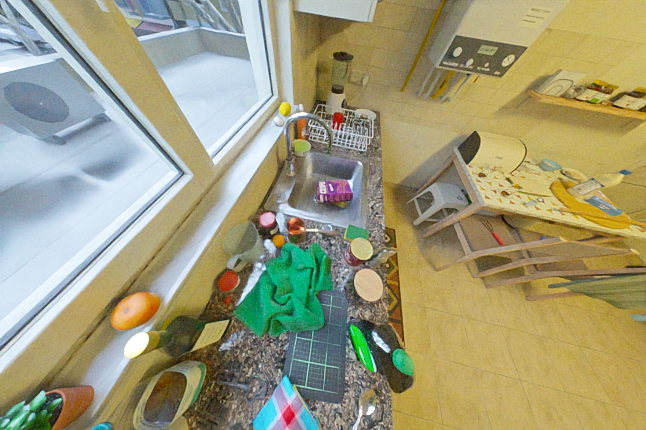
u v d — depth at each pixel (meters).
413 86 1.233
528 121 1.258
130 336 0.293
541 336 1.309
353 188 1.057
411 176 1.939
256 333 0.470
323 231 0.586
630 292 0.928
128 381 0.311
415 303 1.365
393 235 1.726
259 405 0.397
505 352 1.225
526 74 1.057
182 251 0.386
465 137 1.451
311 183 1.075
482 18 0.753
